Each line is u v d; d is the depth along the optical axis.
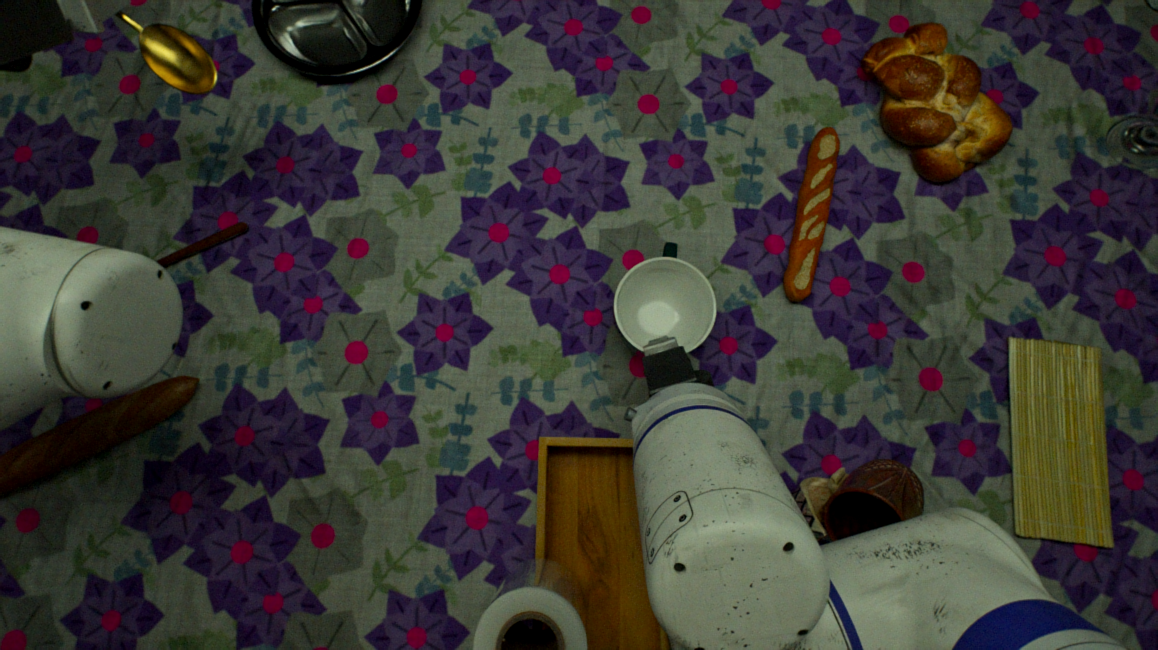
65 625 0.681
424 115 0.795
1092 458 0.695
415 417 0.721
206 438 0.719
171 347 0.414
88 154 0.790
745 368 0.728
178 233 0.768
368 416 0.722
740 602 0.303
